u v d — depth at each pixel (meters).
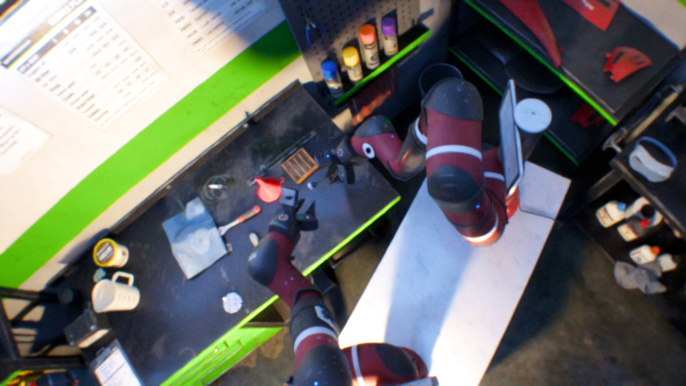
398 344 1.317
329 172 1.343
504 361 2.043
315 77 1.731
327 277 2.149
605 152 2.277
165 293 1.552
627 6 1.611
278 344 2.280
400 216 2.385
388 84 2.033
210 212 1.625
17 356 1.294
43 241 1.431
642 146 1.376
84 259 1.651
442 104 0.725
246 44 1.377
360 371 0.955
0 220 1.224
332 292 2.318
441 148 0.706
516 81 2.025
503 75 2.086
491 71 2.105
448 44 2.216
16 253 1.378
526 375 2.001
